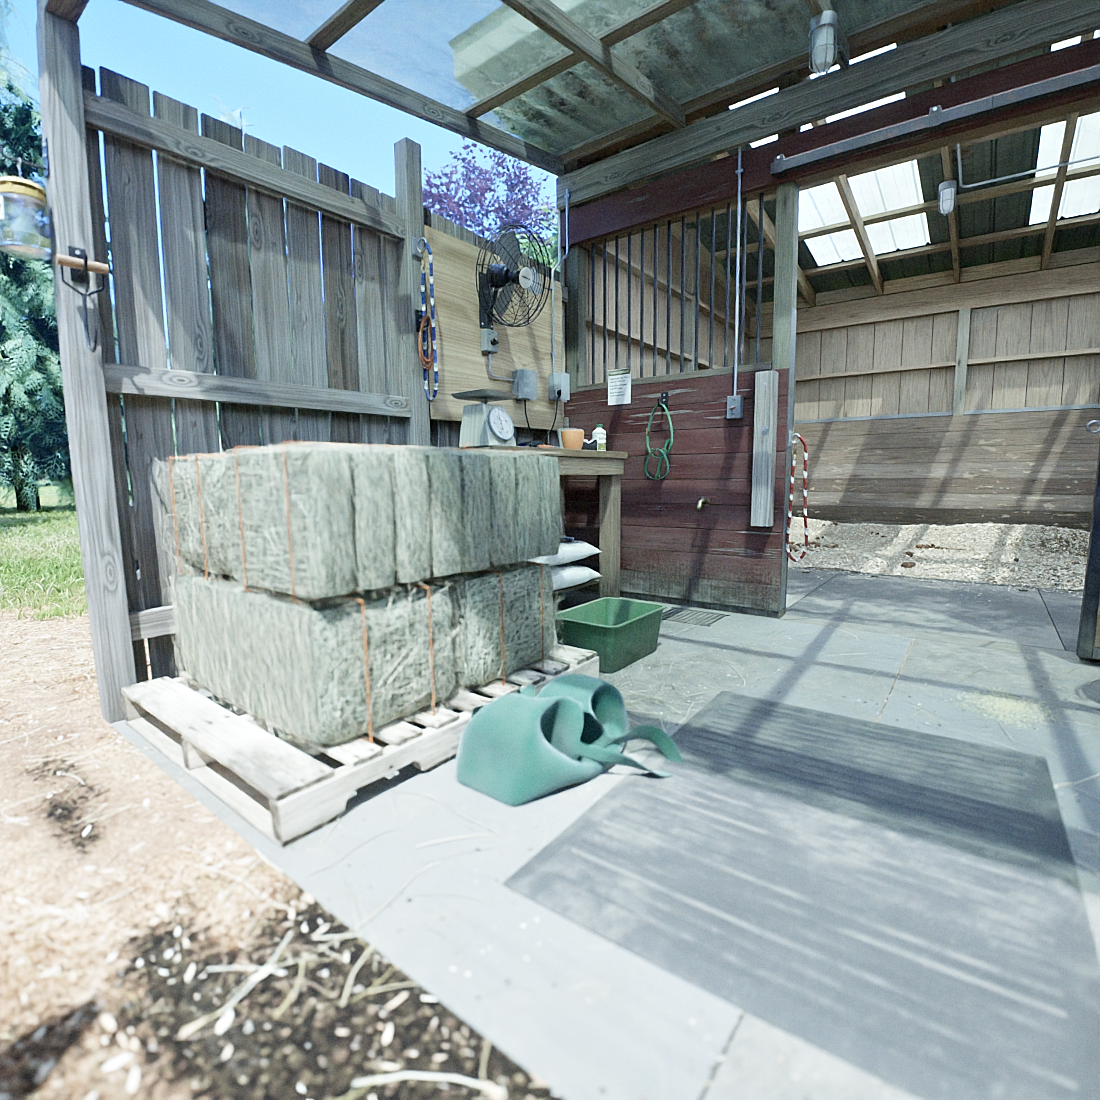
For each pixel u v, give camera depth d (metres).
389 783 1.434
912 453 5.432
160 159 1.845
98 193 1.722
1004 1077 0.677
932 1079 0.683
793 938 0.913
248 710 1.612
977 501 5.157
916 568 4.346
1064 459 4.742
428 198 19.733
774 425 2.870
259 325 2.152
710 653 2.457
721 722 1.736
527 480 1.781
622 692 2.028
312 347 2.328
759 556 3.038
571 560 3.038
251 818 1.256
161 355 1.901
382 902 1.024
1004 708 1.819
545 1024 0.785
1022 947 0.872
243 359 2.116
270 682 1.426
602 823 1.238
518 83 2.572
